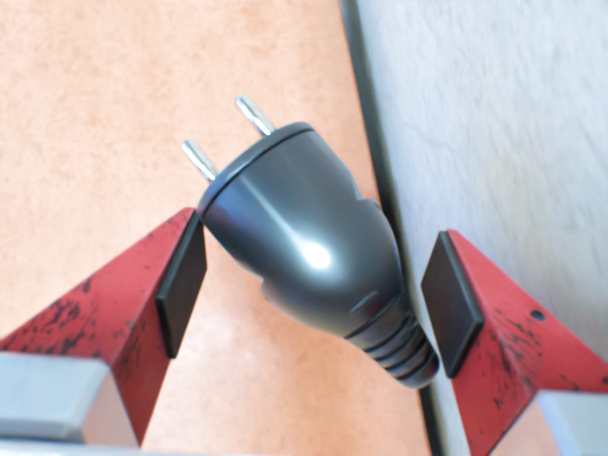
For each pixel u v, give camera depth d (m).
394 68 0.206
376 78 0.241
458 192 0.158
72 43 0.236
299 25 0.243
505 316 0.081
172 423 0.218
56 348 0.065
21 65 0.233
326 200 0.086
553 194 0.103
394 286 0.093
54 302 0.073
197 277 0.106
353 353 0.226
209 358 0.222
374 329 0.092
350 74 0.242
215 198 0.091
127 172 0.230
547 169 0.103
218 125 0.235
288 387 0.223
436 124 0.167
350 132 0.238
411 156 0.204
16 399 0.053
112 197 0.228
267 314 0.226
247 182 0.085
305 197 0.085
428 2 0.154
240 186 0.086
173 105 0.235
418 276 0.229
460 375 0.091
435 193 0.181
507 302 0.084
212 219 0.092
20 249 0.223
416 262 0.228
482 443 0.079
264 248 0.086
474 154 0.140
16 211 0.225
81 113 0.232
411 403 0.225
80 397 0.054
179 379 0.220
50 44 0.235
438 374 0.225
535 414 0.062
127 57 0.236
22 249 0.223
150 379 0.081
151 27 0.239
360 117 0.240
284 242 0.085
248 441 0.219
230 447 0.218
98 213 0.227
